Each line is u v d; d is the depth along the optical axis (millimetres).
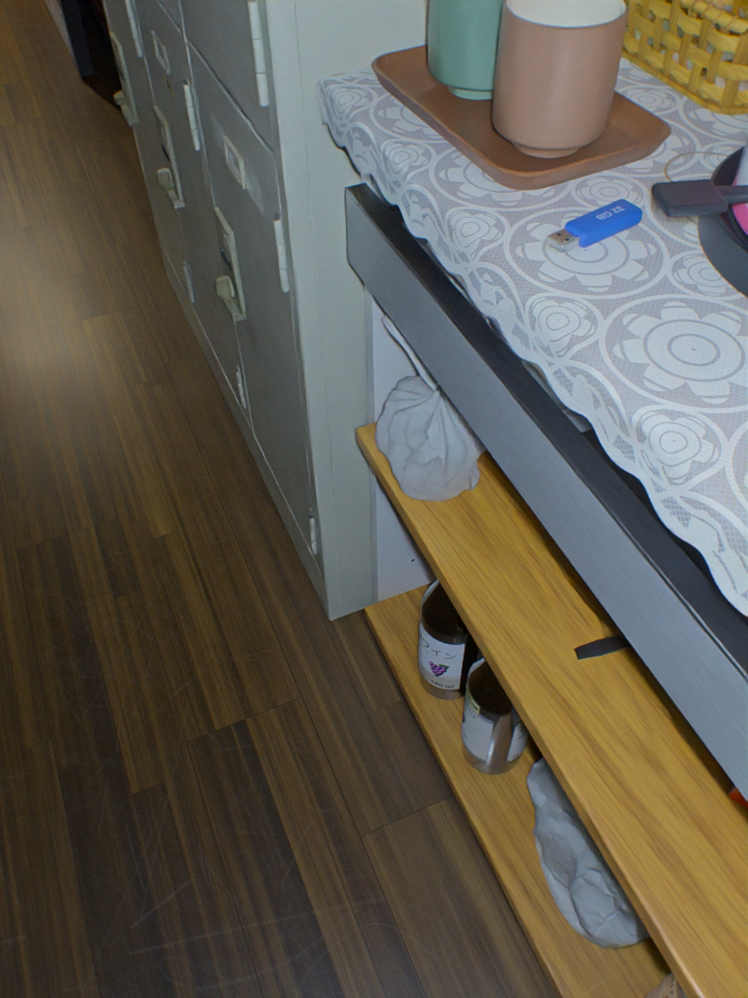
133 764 1010
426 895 906
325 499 948
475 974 855
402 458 732
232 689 1074
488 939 876
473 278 458
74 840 952
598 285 418
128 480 1319
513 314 427
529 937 818
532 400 473
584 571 465
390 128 534
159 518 1266
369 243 623
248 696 1067
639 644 434
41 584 1189
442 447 694
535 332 413
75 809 975
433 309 549
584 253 437
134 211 1855
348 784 988
